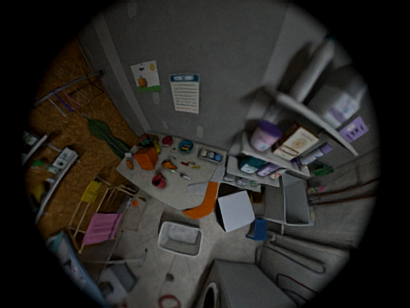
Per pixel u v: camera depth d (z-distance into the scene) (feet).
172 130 2.663
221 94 1.283
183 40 0.618
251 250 2.575
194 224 3.527
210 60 0.833
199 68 0.980
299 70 0.445
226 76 0.985
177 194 1.821
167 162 2.092
